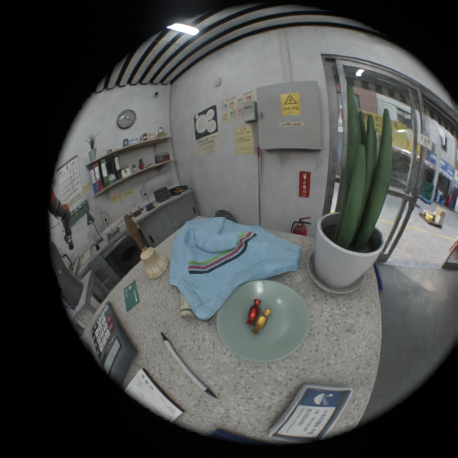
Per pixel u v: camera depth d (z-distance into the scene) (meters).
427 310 0.399
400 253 1.229
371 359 0.069
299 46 0.306
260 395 0.055
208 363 0.091
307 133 0.774
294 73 0.551
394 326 0.517
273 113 0.761
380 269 1.115
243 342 0.119
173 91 0.836
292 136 0.826
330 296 0.184
